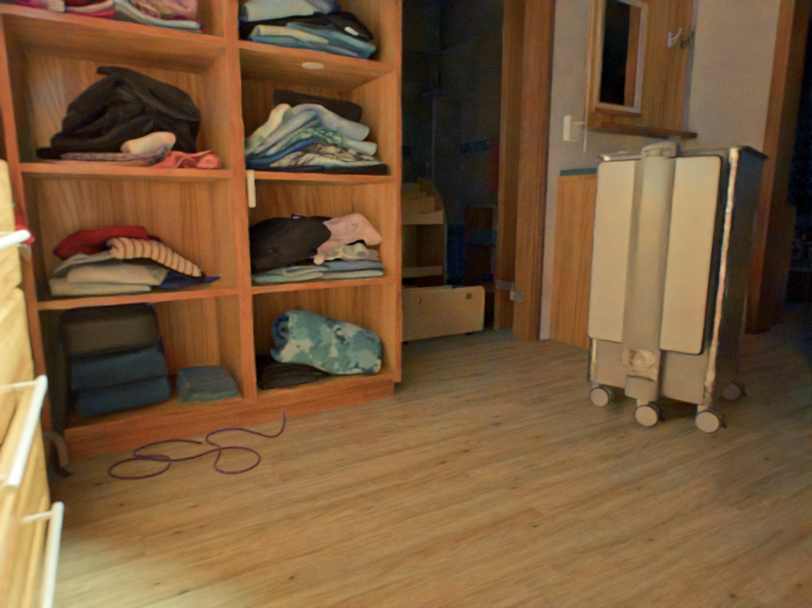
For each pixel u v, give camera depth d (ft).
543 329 9.428
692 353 5.193
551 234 9.170
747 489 4.413
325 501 4.217
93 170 4.576
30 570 2.668
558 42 8.593
